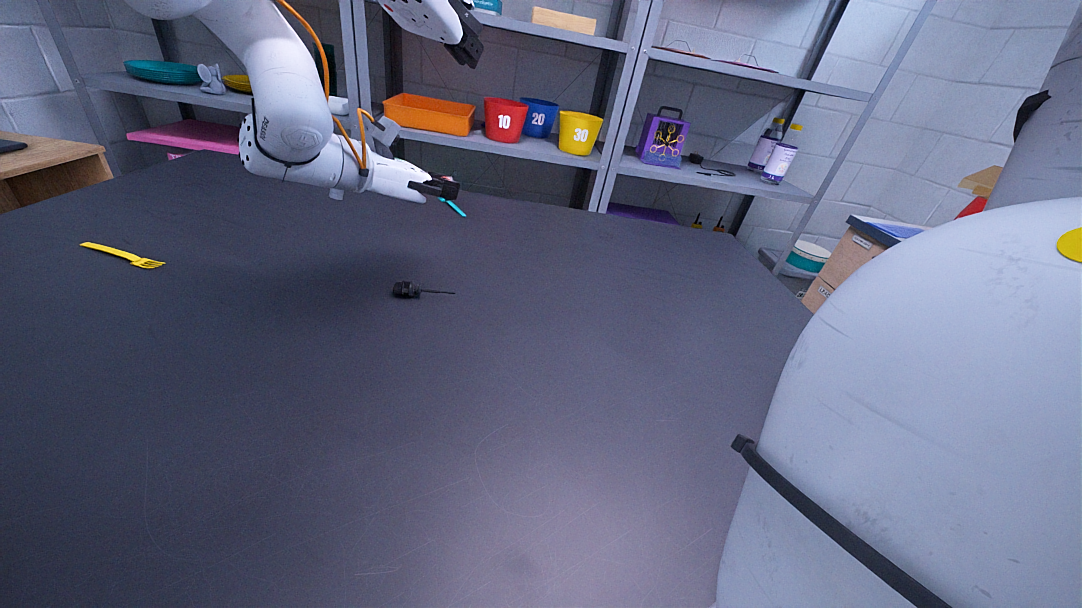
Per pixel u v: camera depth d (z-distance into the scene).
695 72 1.721
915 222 1.881
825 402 0.105
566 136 1.480
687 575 0.401
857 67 1.736
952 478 0.081
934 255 0.088
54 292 0.582
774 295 0.985
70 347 0.506
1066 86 0.116
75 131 1.467
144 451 0.413
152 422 0.441
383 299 0.702
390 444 0.468
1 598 0.304
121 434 0.424
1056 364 0.069
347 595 0.341
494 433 0.505
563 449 0.502
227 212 0.871
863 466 0.096
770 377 0.701
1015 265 0.076
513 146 1.452
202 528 0.364
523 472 0.466
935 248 0.089
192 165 1.053
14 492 0.363
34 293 0.573
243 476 0.409
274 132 0.435
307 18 1.560
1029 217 0.080
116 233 0.733
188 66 1.477
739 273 1.063
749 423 0.597
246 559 0.350
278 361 0.544
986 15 1.647
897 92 1.800
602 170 1.482
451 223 1.021
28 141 1.161
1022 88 1.545
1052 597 0.072
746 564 0.135
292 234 0.838
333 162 0.530
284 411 0.481
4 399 0.435
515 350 0.646
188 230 0.783
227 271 0.694
